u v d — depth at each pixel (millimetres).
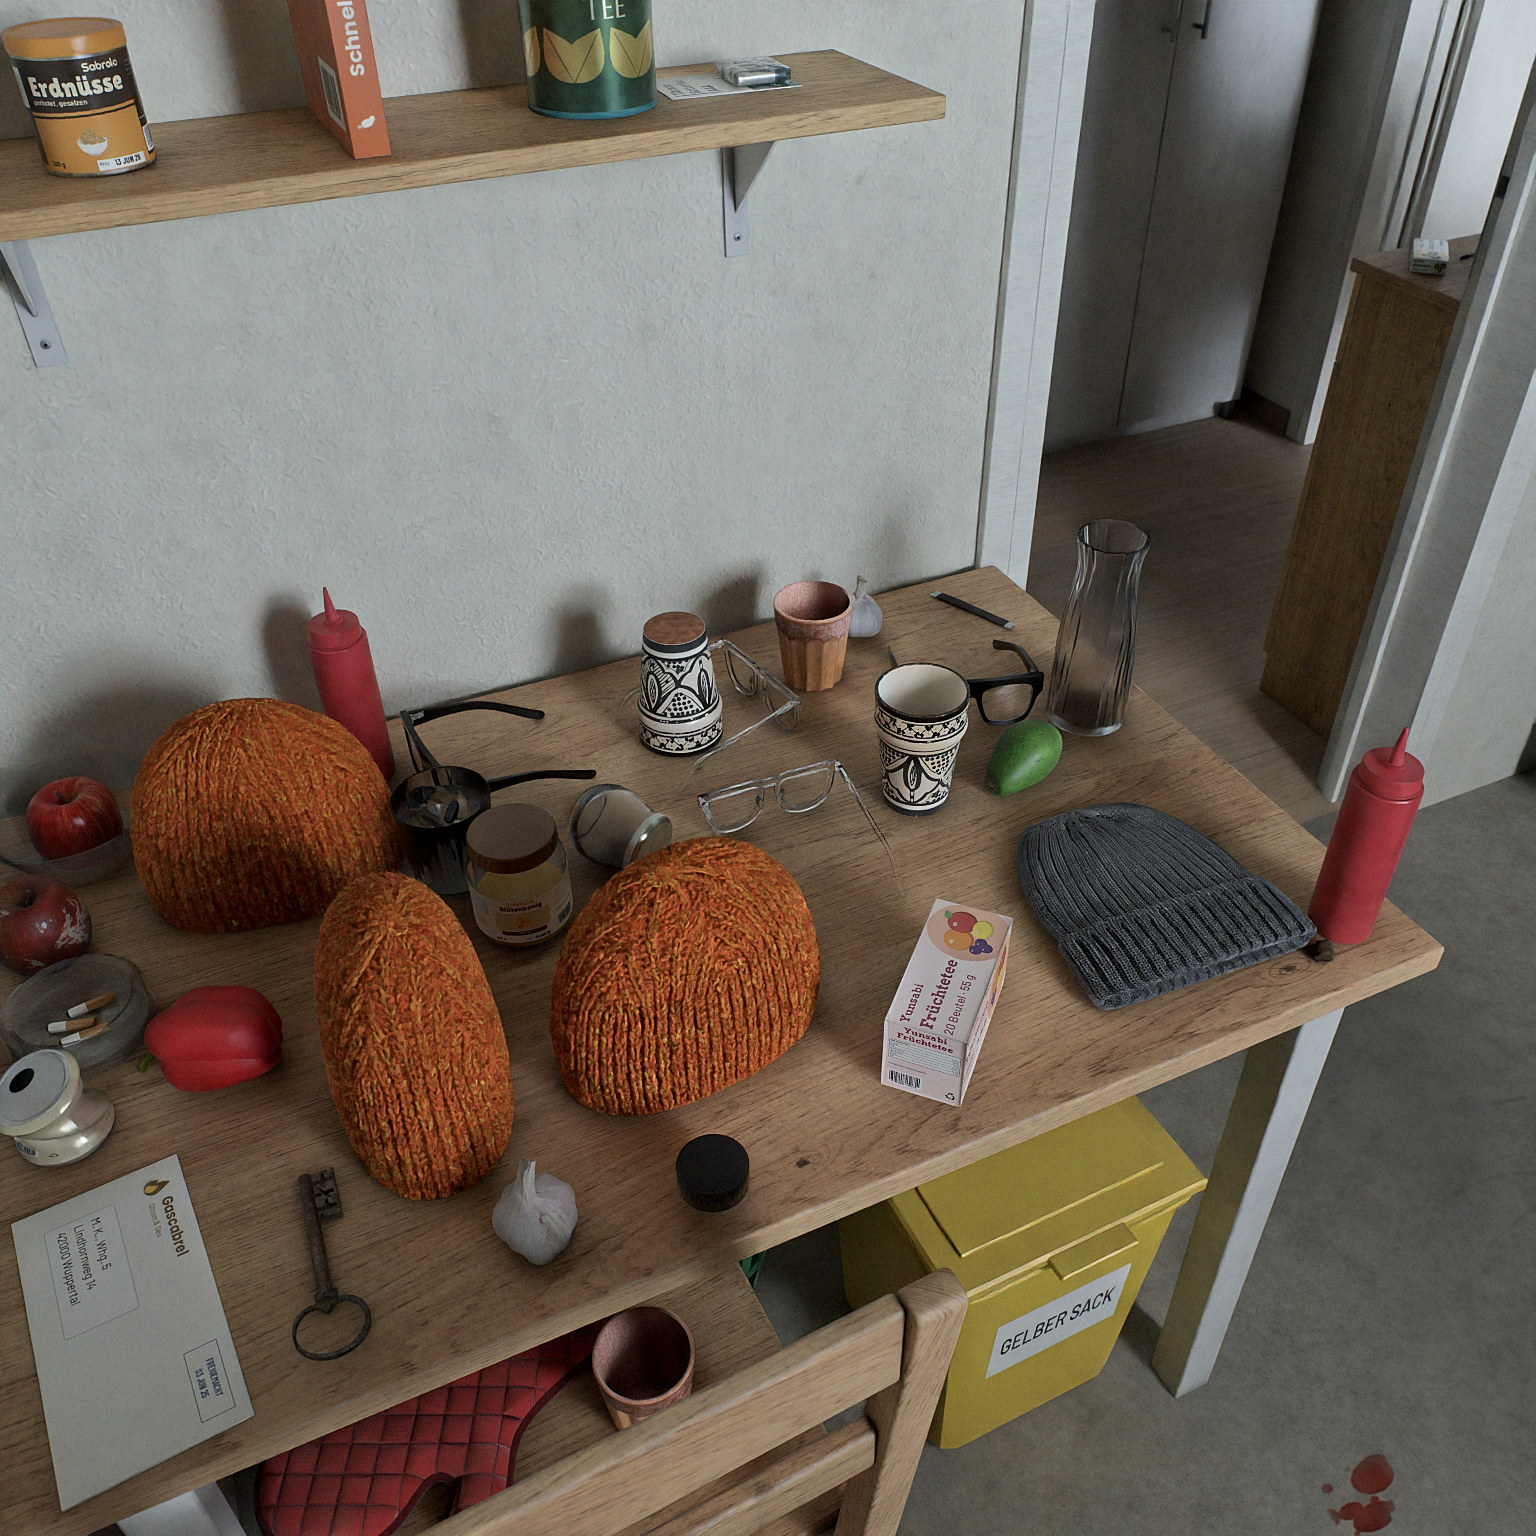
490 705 1359
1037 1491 1517
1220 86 3098
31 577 1188
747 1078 1032
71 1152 966
